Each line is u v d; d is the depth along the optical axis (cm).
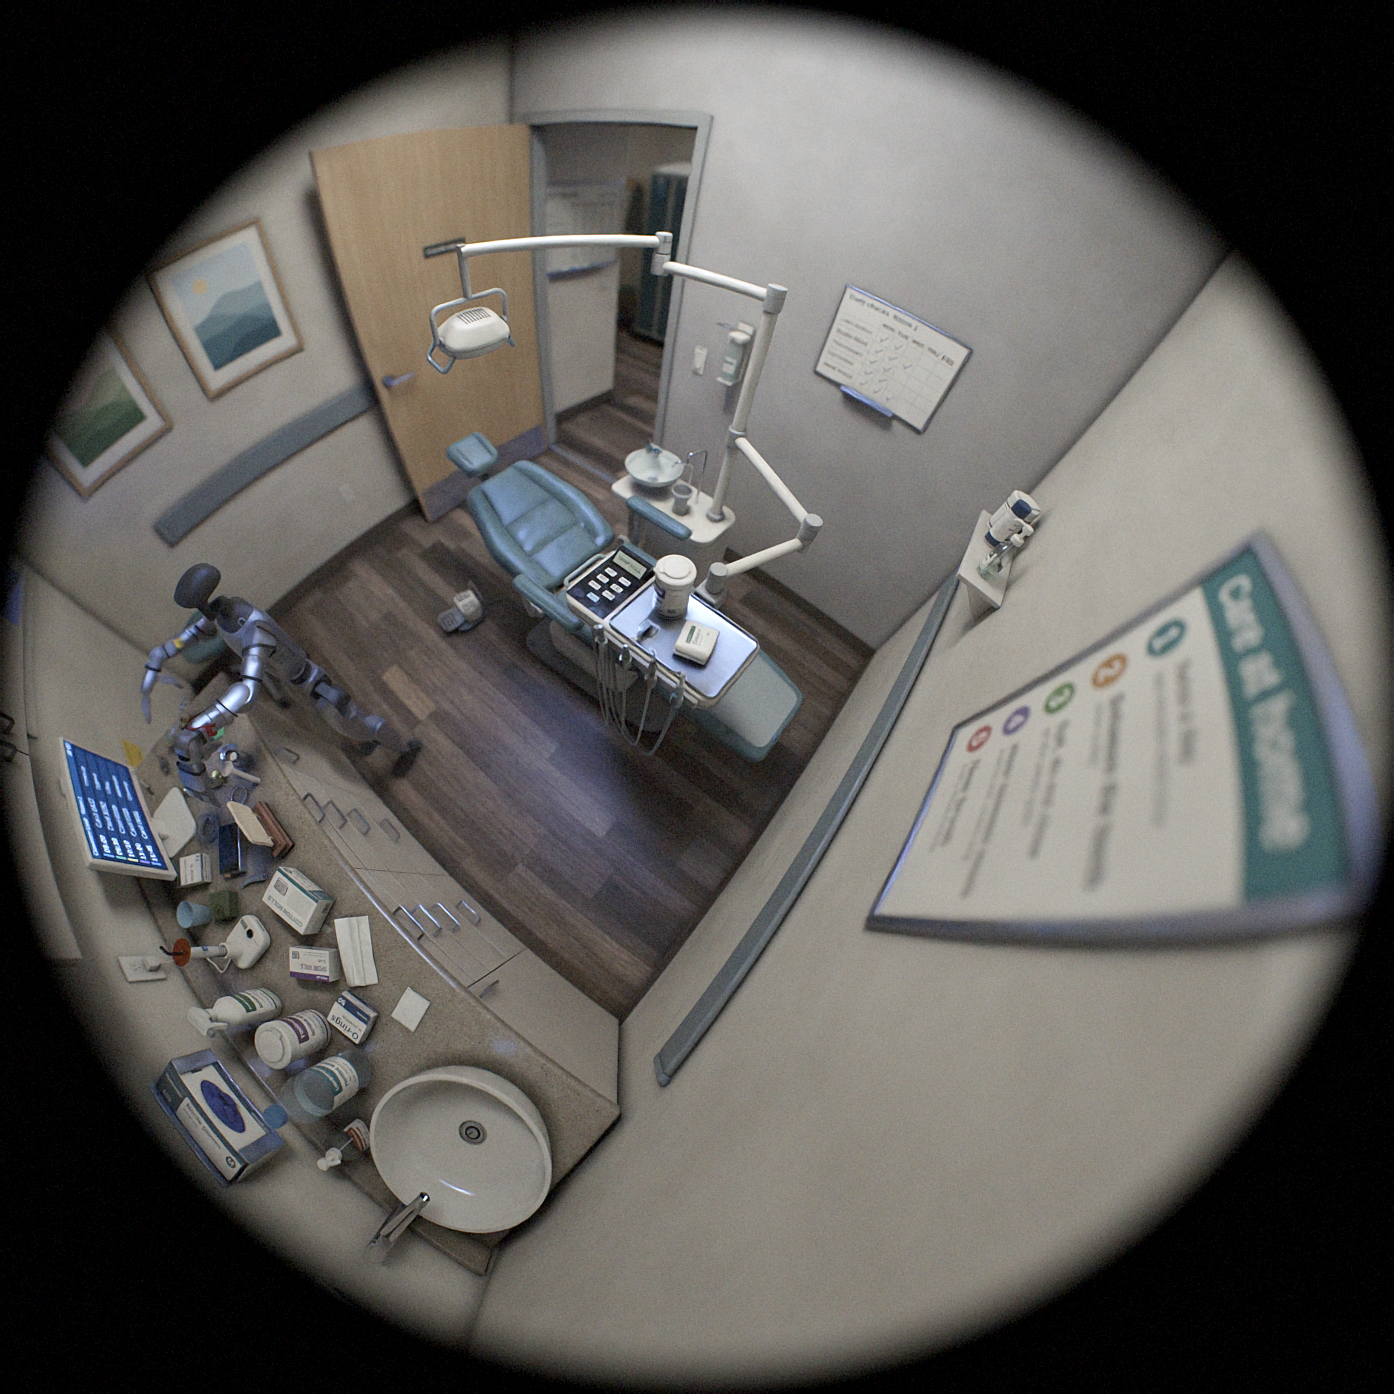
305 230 80.5
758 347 108.4
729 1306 19.0
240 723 90.8
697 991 106.4
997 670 80.0
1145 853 25.7
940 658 122.3
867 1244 18.7
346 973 72.3
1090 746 40.7
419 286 131.3
